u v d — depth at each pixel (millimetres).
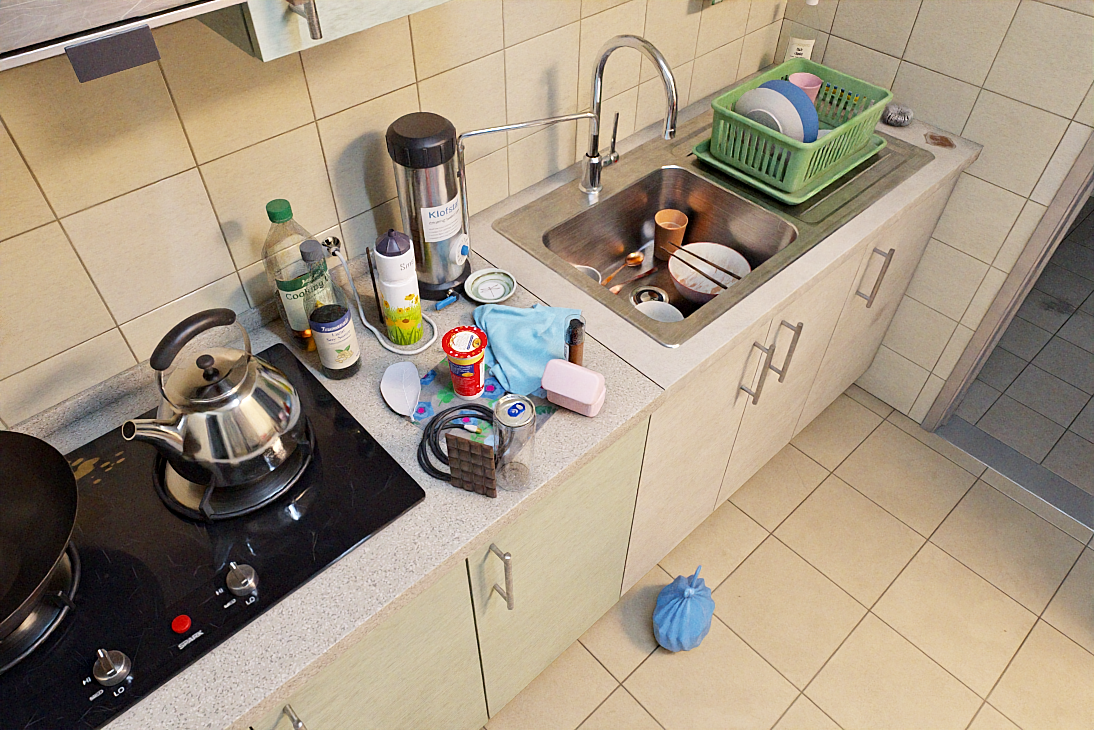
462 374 1164
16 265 1011
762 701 1739
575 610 1608
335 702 1069
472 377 1172
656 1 1607
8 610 871
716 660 1805
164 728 867
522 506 1095
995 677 1778
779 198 1603
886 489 2146
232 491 1080
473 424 1179
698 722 1707
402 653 1133
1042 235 1762
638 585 1940
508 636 1411
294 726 943
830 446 2253
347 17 798
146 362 1218
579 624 1685
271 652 929
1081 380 2441
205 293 1235
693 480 1693
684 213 1757
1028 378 2447
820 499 2122
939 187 1701
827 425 2309
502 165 1555
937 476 2178
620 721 1708
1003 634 1851
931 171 1691
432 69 1304
